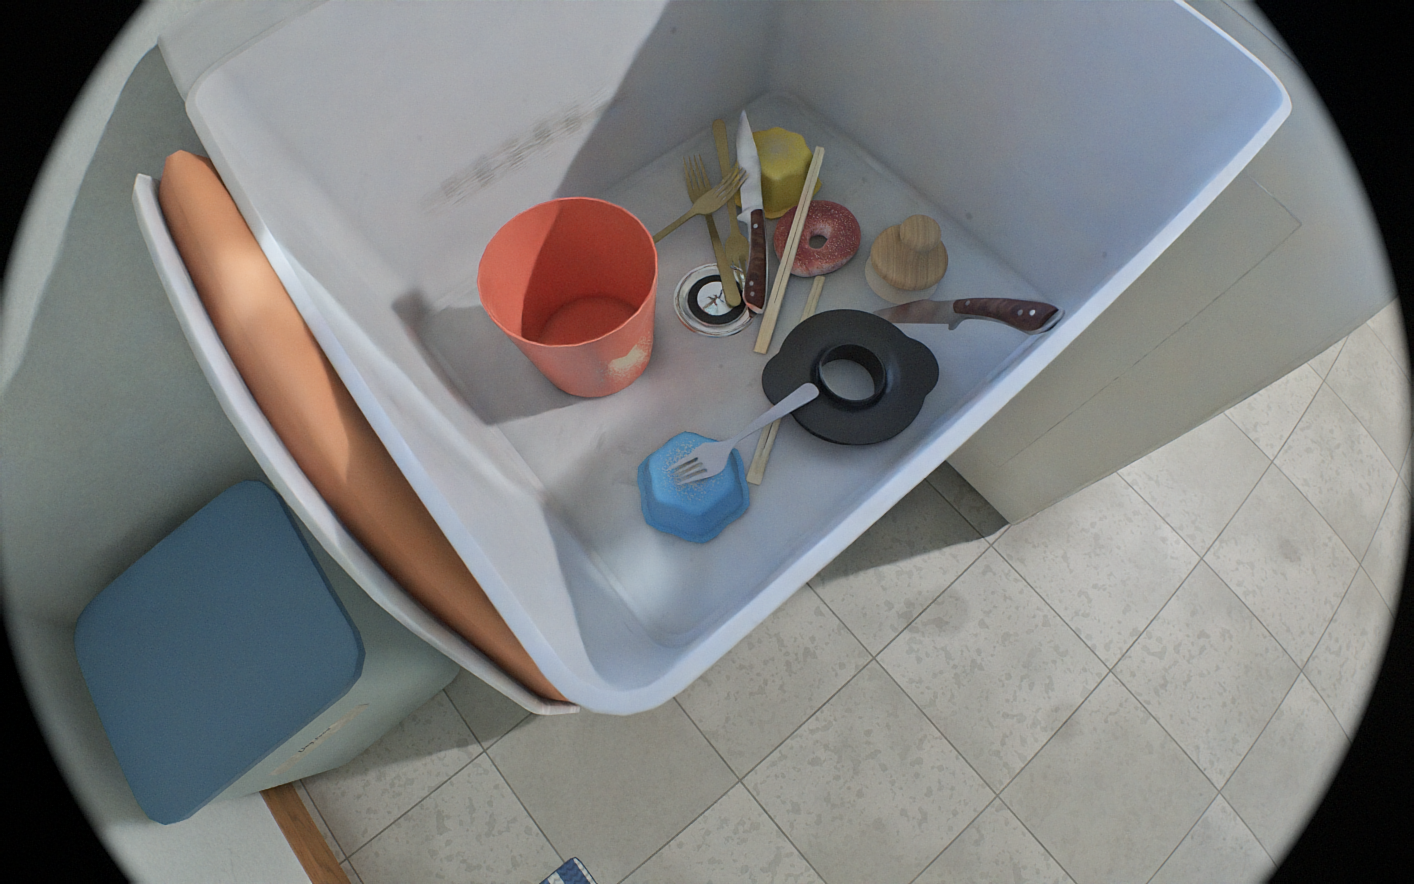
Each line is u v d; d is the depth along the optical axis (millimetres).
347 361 271
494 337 630
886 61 598
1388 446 1156
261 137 406
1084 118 477
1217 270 514
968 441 1039
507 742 1016
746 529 556
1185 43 376
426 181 530
